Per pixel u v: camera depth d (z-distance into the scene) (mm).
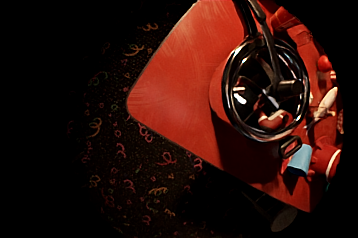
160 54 295
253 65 218
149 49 929
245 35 228
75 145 909
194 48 308
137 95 299
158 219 1159
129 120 980
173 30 291
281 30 331
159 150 1062
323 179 395
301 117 261
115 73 906
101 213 1034
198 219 1246
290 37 354
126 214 1088
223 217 1304
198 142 346
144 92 301
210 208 1250
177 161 1107
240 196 1299
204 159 357
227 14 309
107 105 929
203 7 294
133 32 882
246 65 219
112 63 889
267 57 221
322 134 442
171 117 323
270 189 425
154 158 1064
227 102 223
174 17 923
